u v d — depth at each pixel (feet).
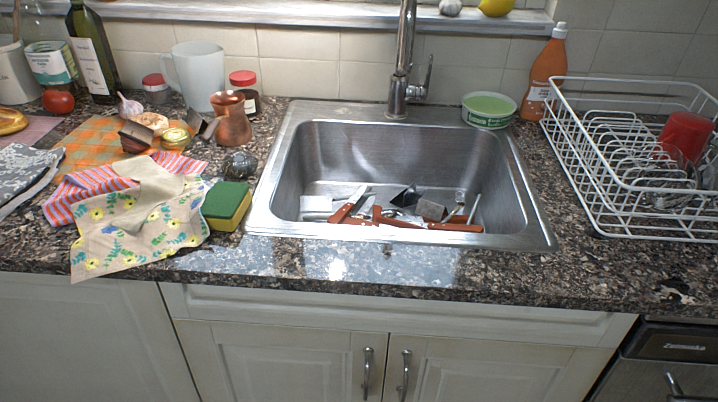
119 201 2.600
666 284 2.272
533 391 3.006
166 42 3.640
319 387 3.138
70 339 2.976
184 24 3.539
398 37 3.230
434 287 2.226
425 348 2.764
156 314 2.735
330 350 2.847
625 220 2.659
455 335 2.665
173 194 2.666
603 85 3.613
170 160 3.016
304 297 2.557
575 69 3.549
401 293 2.268
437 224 3.255
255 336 2.808
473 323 2.594
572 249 2.457
